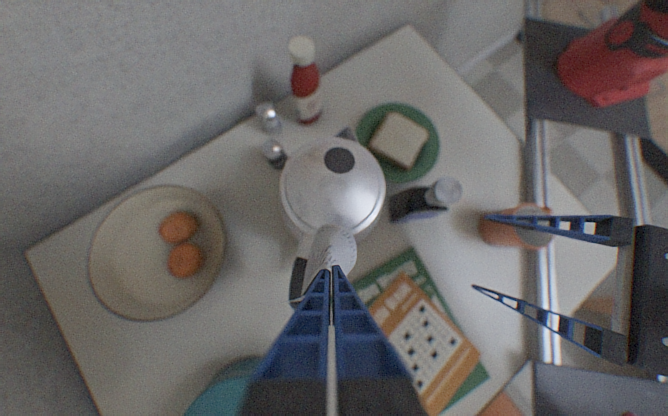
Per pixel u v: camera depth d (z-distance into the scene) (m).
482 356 0.437
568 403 0.395
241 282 0.445
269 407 0.057
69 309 0.419
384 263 0.463
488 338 0.445
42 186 0.387
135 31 0.295
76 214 0.482
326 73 0.561
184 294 0.414
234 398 0.340
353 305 0.113
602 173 1.367
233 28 0.369
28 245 0.471
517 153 0.539
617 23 0.450
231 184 0.487
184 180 0.483
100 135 0.377
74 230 0.450
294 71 0.377
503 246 0.449
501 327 0.451
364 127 0.518
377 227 0.482
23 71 0.262
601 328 0.178
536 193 0.490
